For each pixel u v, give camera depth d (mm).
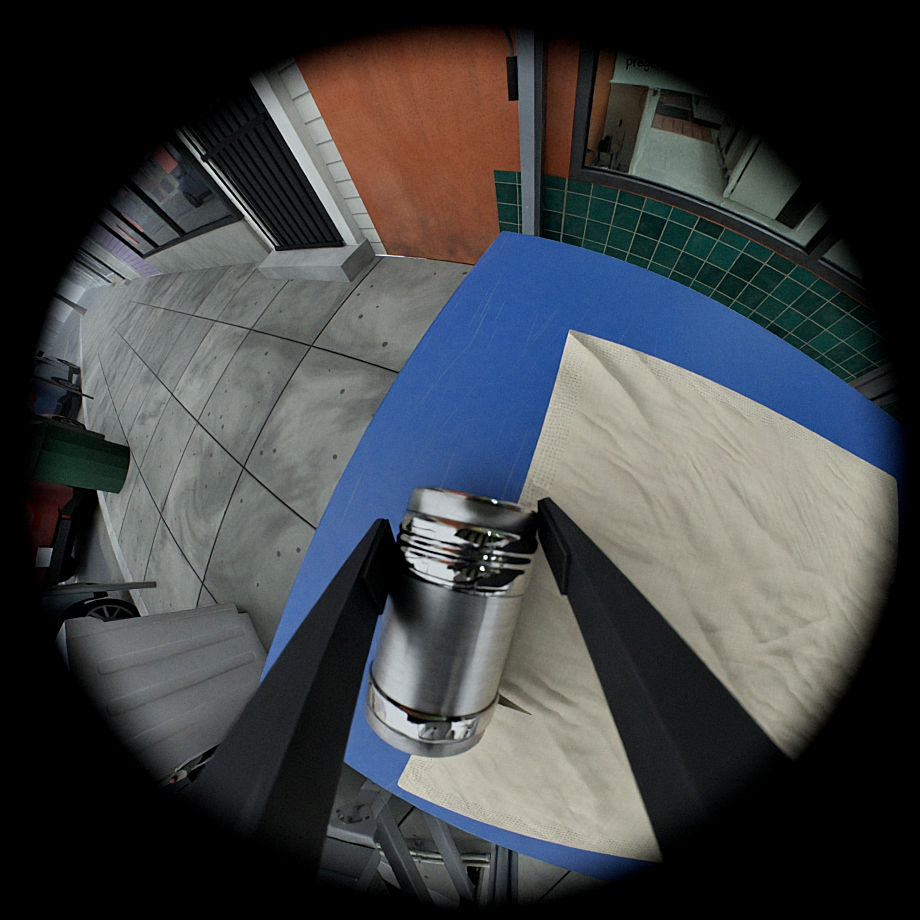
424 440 141
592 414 129
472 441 137
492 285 160
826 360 659
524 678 105
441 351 153
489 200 984
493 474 131
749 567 96
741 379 118
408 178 976
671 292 140
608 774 82
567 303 148
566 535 76
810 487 95
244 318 1822
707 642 92
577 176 716
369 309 1502
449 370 149
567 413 131
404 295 1481
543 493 125
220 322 1933
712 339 127
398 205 1171
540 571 117
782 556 92
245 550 1264
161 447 1690
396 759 101
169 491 1530
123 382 2416
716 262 711
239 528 1304
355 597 67
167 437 1696
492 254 169
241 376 1610
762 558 95
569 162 668
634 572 109
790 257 497
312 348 1510
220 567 1272
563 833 74
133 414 2033
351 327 1489
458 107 582
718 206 544
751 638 86
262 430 1431
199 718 584
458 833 718
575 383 134
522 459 131
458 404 143
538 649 108
